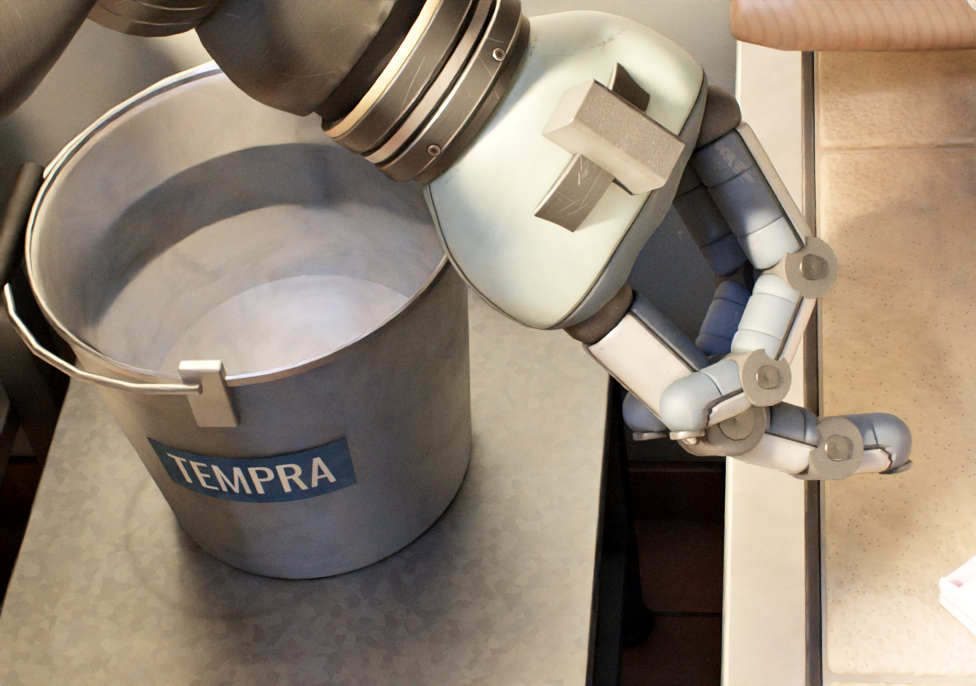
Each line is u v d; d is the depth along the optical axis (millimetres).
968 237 722
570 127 505
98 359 1082
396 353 1104
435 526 1268
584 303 533
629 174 515
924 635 616
